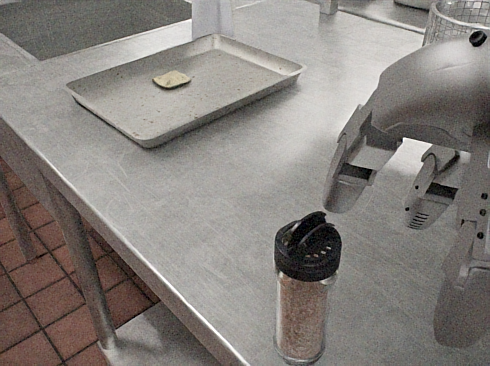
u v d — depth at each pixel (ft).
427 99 0.656
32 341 4.718
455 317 0.644
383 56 2.865
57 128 2.238
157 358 3.740
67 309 5.025
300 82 2.594
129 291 5.207
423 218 1.013
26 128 2.243
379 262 1.522
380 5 3.667
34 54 4.208
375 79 2.609
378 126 0.776
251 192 1.823
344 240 1.605
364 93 2.476
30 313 4.995
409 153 2.020
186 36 3.192
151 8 4.309
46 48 4.254
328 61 2.817
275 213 1.722
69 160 2.020
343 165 0.980
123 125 2.081
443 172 0.924
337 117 2.278
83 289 3.378
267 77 2.640
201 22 3.023
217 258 1.548
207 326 1.342
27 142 2.149
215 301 1.408
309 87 2.543
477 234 0.595
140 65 2.692
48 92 2.546
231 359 1.291
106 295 5.167
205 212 1.733
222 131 2.191
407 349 1.269
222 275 1.489
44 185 2.894
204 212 1.733
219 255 1.558
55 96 2.507
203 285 1.458
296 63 2.593
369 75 2.652
